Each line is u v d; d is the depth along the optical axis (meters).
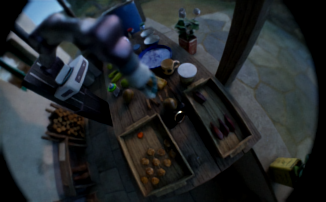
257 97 1.059
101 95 1.885
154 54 0.767
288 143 0.634
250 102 0.559
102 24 0.120
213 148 0.404
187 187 0.357
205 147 0.417
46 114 1.145
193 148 0.432
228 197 0.681
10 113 0.517
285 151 0.323
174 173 0.396
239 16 0.241
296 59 0.941
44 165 0.737
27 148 0.613
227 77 0.543
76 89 0.422
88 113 0.655
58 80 0.375
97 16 4.799
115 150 1.319
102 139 1.451
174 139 0.475
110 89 0.638
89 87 2.153
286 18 1.058
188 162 0.410
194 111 0.488
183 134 0.473
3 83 0.454
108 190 1.063
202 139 0.456
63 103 0.484
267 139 0.418
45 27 0.097
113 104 0.674
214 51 1.610
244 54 0.358
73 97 0.548
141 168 0.443
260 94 1.056
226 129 0.397
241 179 0.691
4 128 0.389
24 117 0.723
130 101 0.624
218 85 0.526
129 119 0.589
